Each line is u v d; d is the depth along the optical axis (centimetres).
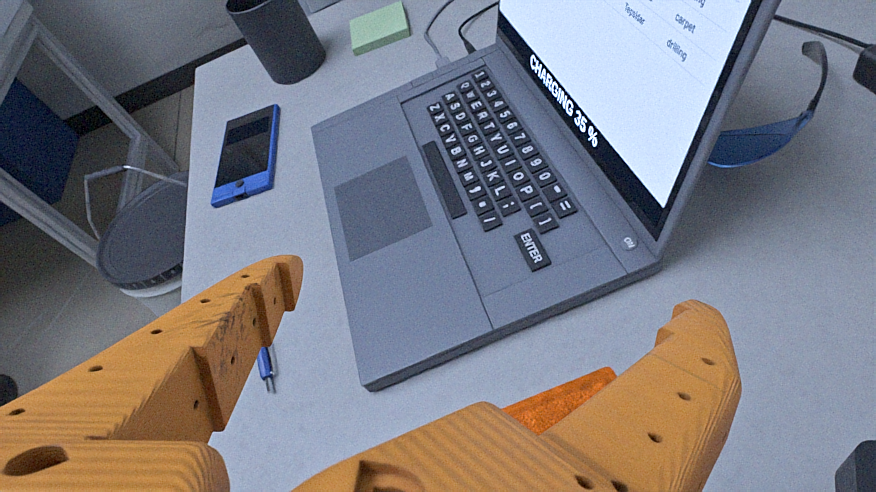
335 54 71.7
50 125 235.4
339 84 66.9
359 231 47.5
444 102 55.2
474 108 53.1
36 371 164.1
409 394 38.5
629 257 37.7
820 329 32.8
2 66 137.1
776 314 34.1
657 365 7.5
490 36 63.0
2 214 219.6
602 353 36.0
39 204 129.8
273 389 42.3
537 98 50.6
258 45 66.4
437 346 38.1
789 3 50.9
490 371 37.7
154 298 116.3
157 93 247.7
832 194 37.9
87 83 172.3
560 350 37.0
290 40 66.4
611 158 39.6
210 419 8.5
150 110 247.2
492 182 46.2
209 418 8.4
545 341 37.8
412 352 38.4
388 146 53.5
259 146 62.1
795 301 34.3
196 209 60.1
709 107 29.0
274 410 41.2
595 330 37.2
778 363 32.4
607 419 6.5
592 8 38.2
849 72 43.9
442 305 40.1
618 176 39.1
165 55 237.3
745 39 26.0
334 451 37.6
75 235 136.5
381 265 44.3
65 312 177.0
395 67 65.3
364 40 69.2
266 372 42.4
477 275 41.2
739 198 40.0
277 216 55.1
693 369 7.5
